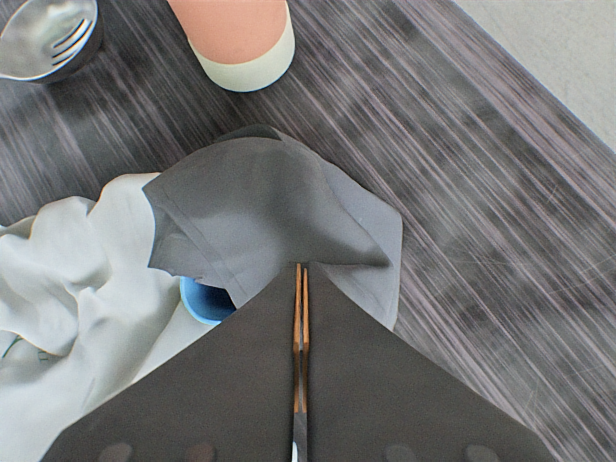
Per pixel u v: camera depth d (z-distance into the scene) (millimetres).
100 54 338
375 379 73
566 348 244
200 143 307
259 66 285
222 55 270
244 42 260
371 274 164
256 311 99
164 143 310
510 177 274
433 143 286
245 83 299
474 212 271
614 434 230
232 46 261
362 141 292
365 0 323
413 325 257
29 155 321
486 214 269
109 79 331
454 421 63
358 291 149
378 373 75
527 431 62
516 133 281
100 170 310
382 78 303
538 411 237
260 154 188
